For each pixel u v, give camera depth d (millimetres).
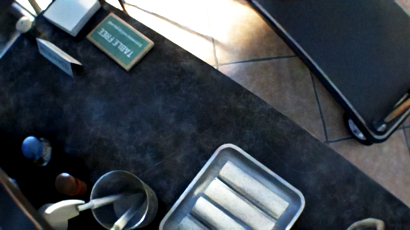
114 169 570
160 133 586
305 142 562
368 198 521
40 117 613
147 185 529
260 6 1314
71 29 643
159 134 585
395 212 507
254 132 575
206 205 510
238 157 558
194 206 510
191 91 607
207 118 588
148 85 616
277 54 1560
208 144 574
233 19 1638
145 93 612
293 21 1281
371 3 1295
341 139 1409
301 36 1257
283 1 1316
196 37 1618
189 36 1622
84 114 607
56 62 637
